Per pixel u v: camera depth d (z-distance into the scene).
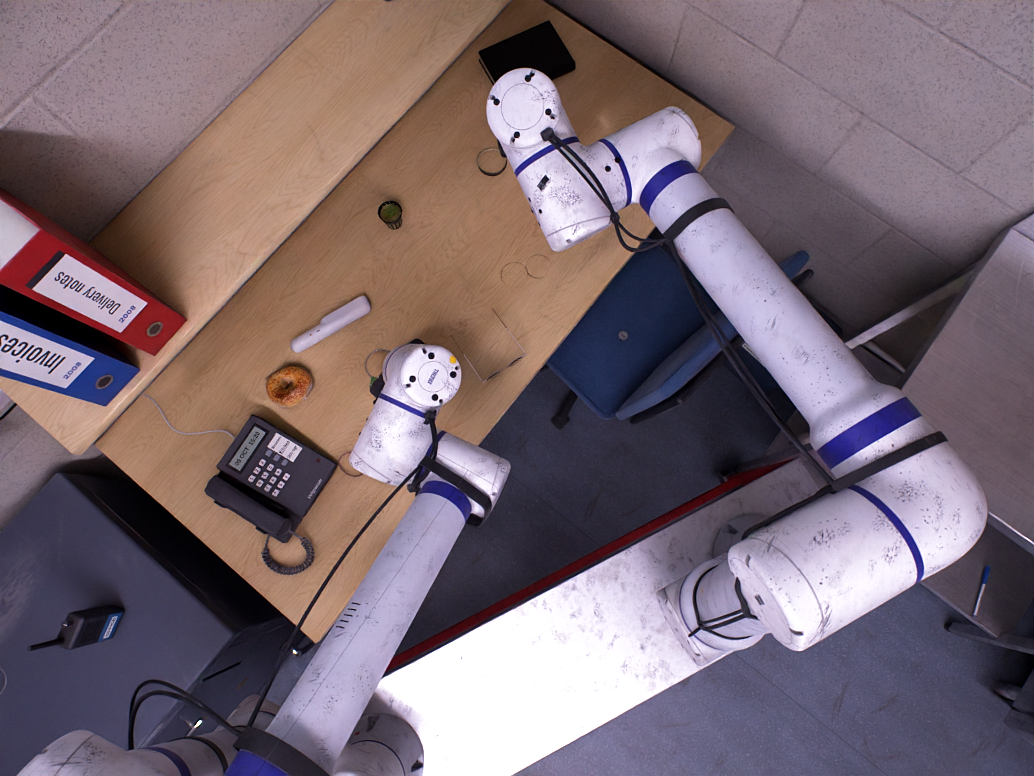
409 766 1.271
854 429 0.661
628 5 1.456
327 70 1.062
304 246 1.414
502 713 1.360
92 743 0.625
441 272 1.398
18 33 0.738
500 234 1.418
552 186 0.822
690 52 1.448
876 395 0.663
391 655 0.771
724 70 1.426
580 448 2.044
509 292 1.387
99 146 0.910
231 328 1.373
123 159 0.956
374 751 1.196
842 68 1.233
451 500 0.906
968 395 1.178
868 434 0.653
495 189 1.442
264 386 1.344
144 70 0.893
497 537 1.984
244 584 1.408
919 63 1.127
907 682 1.885
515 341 1.363
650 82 1.501
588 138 1.469
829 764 1.838
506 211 1.430
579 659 1.383
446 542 0.876
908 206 1.396
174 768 0.683
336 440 1.318
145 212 1.006
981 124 1.143
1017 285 1.225
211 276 0.981
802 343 0.708
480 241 1.414
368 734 1.278
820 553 0.604
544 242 1.413
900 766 1.835
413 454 0.951
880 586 0.601
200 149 1.030
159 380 1.348
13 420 1.104
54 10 0.753
